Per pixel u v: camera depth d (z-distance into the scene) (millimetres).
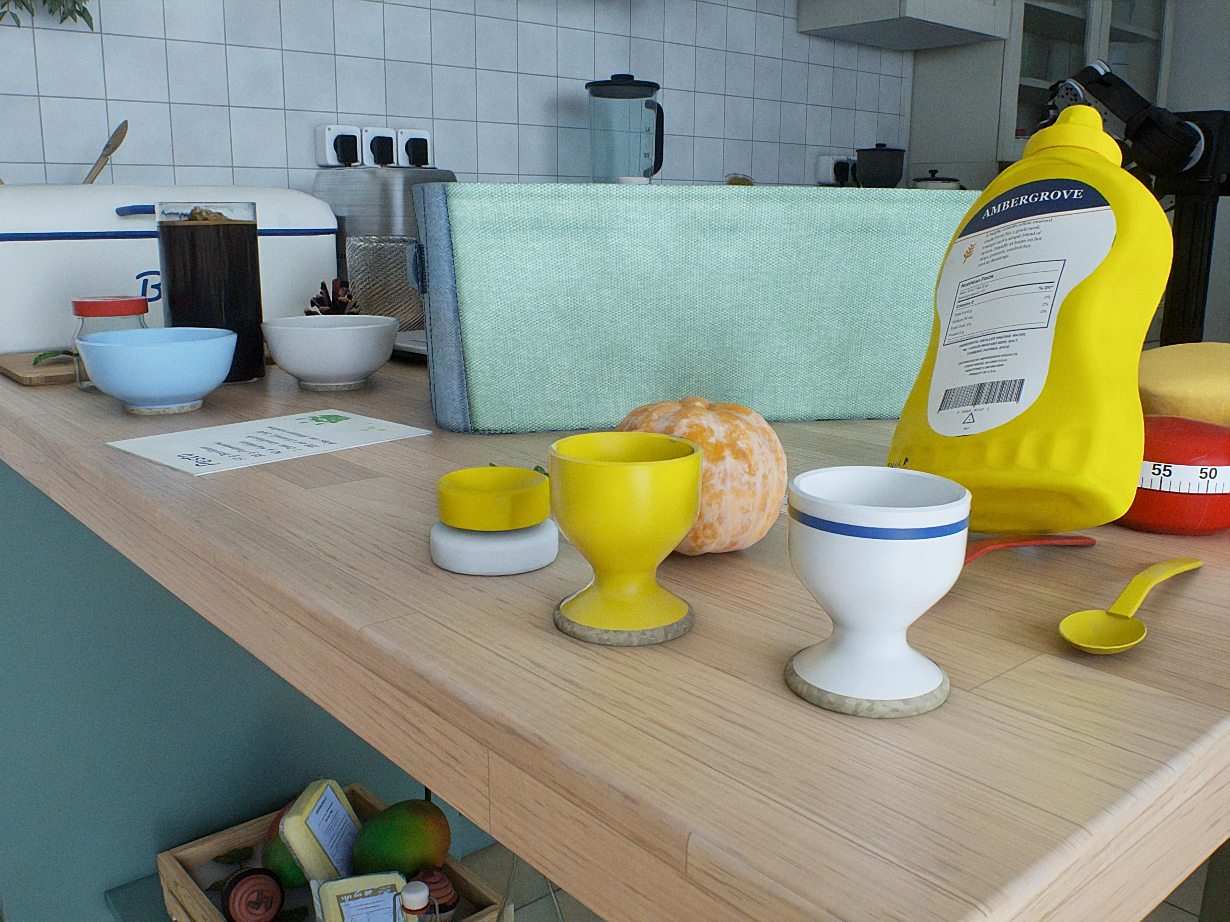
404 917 1051
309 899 1199
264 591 394
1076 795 244
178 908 1208
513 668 312
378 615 351
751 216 637
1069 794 244
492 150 2176
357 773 1502
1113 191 414
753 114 2637
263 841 1309
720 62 2536
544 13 2197
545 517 402
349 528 447
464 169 2142
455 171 2129
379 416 689
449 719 303
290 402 737
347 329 753
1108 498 378
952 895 208
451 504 390
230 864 1262
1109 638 331
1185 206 2194
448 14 2058
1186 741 269
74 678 1227
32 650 1192
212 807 1367
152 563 495
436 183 605
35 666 1197
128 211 954
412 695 317
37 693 1203
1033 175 440
